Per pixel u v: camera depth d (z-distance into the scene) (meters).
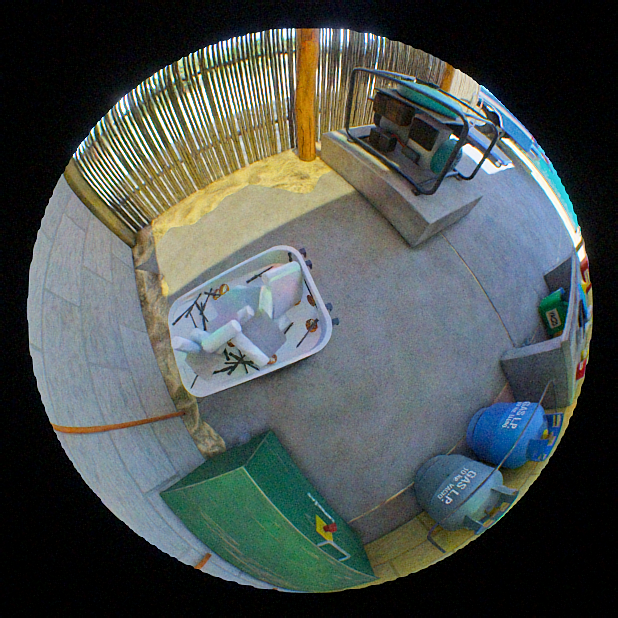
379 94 0.620
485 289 0.958
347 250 1.012
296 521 0.380
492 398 0.786
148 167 0.787
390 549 0.456
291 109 0.954
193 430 0.769
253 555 0.286
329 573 0.253
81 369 0.367
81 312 0.460
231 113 0.802
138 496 0.278
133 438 0.443
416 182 0.837
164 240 1.055
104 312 0.606
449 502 0.383
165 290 0.960
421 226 0.866
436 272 0.982
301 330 0.425
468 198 0.882
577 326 0.358
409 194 0.860
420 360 0.860
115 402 0.460
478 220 1.109
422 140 0.678
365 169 0.949
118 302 0.737
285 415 0.803
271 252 0.430
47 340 0.235
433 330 0.897
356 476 0.718
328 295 0.946
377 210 1.091
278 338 0.383
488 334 0.885
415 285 0.961
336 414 0.803
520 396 0.715
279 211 1.086
